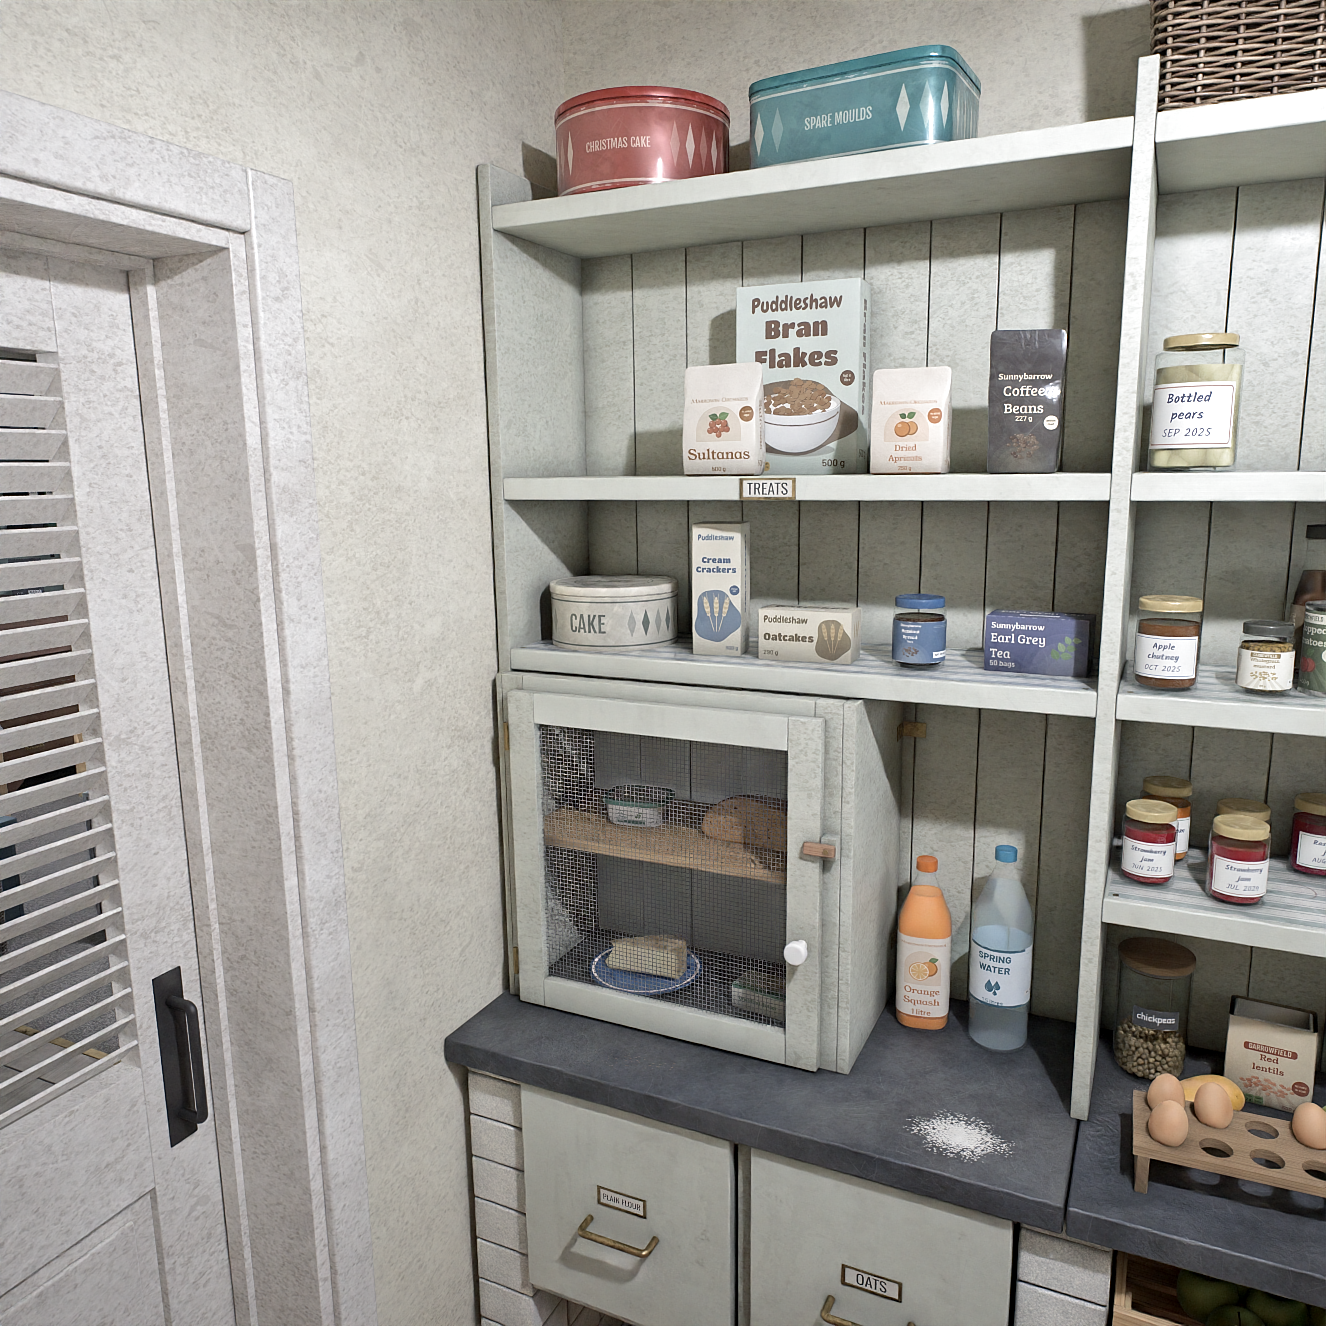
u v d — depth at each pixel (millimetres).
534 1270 1659
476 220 1580
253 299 1202
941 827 1697
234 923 1372
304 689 1304
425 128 1462
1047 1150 1354
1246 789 1495
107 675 1253
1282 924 1270
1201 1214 1236
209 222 1139
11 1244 1194
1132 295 1218
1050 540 1550
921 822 1710
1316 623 1264
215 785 1342
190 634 1314
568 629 1669
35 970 3816
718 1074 1533
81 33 1008
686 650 1648
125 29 1048
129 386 1253
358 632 1410
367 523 1411
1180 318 1429
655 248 1719
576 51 1749
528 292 1664
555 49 1739
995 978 1556
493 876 1741
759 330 1583
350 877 1429
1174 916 1317
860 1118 1425
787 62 1605
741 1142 1434
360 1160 1461
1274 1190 1274
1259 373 1400
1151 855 1369
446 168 1509
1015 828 1646
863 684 1440
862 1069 1541
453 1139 1690
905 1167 1333
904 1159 1340
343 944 1400
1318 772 1452
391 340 1429
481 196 1564
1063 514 1536
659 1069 1547
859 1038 1572
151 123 1081
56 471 1188
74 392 1191
